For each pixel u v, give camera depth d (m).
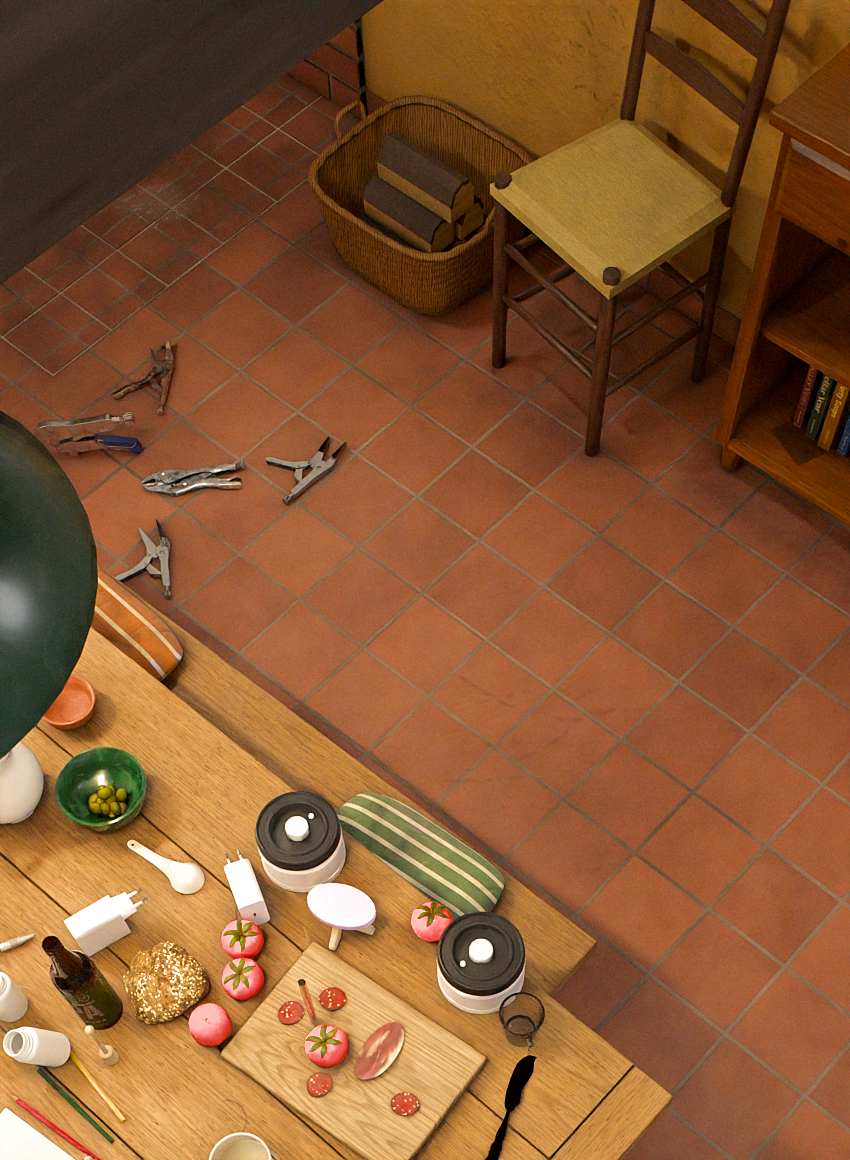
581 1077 1.669
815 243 2.586
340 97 3.350
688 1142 2.429
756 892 2.603
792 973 2.542
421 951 1.732
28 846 1.793
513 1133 1.645
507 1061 1.678
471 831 2.657
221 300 3.161
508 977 1.636
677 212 2.618
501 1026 1.694
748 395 2.822
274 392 3.060
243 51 0.080
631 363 3.077
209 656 2.269
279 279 3.182
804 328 2.605
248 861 1.712
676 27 2.608
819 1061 2.480
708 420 3.015
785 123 2.181
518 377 3.067
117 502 2.956
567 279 3.170
